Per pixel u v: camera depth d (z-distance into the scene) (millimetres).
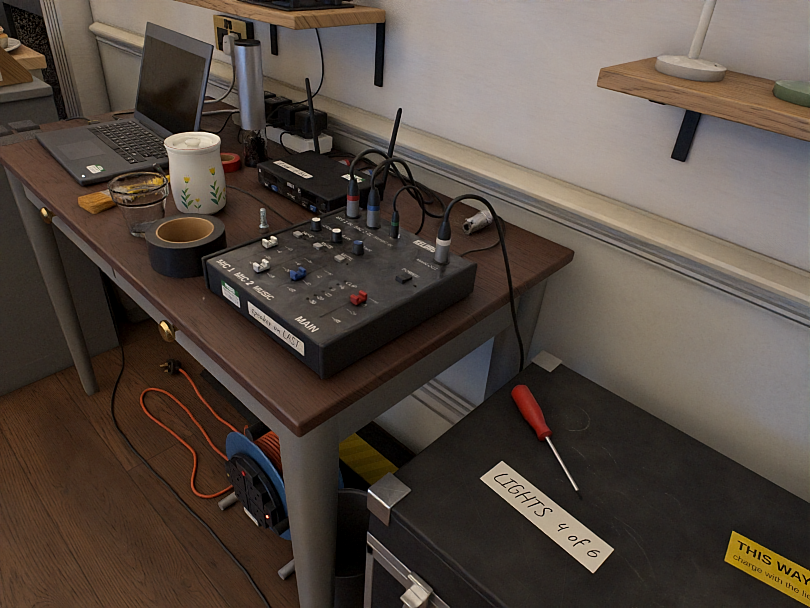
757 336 811
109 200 940
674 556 639
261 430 1112
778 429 839
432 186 1151
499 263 875
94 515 1297
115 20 1876
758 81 663
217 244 791
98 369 1706
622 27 782
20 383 1611
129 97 2023
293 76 1328
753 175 737
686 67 627
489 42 937
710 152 764
